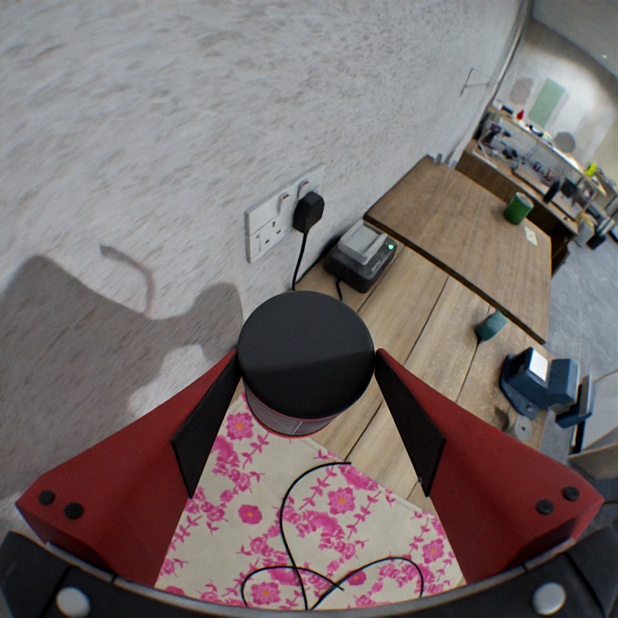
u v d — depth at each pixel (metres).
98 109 0.103
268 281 0.465
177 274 0.258
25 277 0.115
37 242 0.114
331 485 0.389
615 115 2.133
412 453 0.089
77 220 0.134
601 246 2.923
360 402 0.468
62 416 0.193
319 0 0.154
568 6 0.851
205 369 0.446
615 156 2.591
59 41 0.055
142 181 0.163
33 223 0.106
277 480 0.383
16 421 0.138
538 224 1.852
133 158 0.145
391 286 0.605
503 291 0.660
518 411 0.481
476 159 1.575
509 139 3.897
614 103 2.006
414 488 0.398
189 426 0.078
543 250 0.811
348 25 0.204
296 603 0.275
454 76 0.644
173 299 0.274
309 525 0.351
